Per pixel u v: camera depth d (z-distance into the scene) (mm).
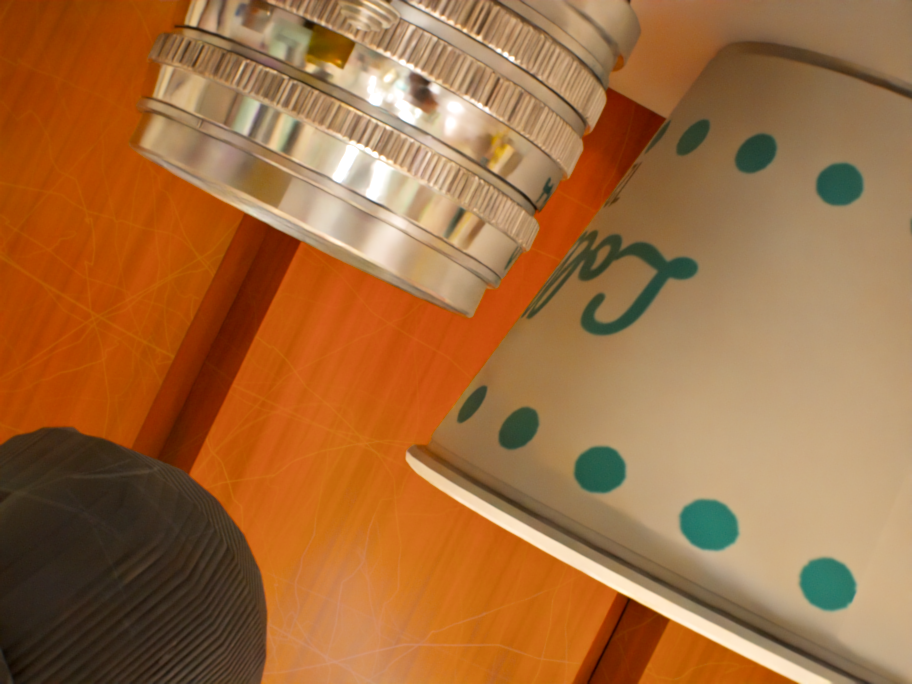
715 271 222
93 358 318
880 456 209
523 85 188
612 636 346
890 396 211
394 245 187
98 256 317
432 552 330
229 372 325
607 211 246
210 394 327
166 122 192
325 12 182
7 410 316
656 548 210
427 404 329
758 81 234
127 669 107
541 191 198
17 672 102
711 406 214
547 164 196
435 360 328
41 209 315
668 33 260
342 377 326
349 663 329
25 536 109
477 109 186
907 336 212
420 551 330
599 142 330
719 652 340
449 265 192
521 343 241
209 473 324
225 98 185
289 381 325
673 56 273
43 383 317
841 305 214
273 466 325
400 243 188
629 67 296
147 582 111
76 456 117
